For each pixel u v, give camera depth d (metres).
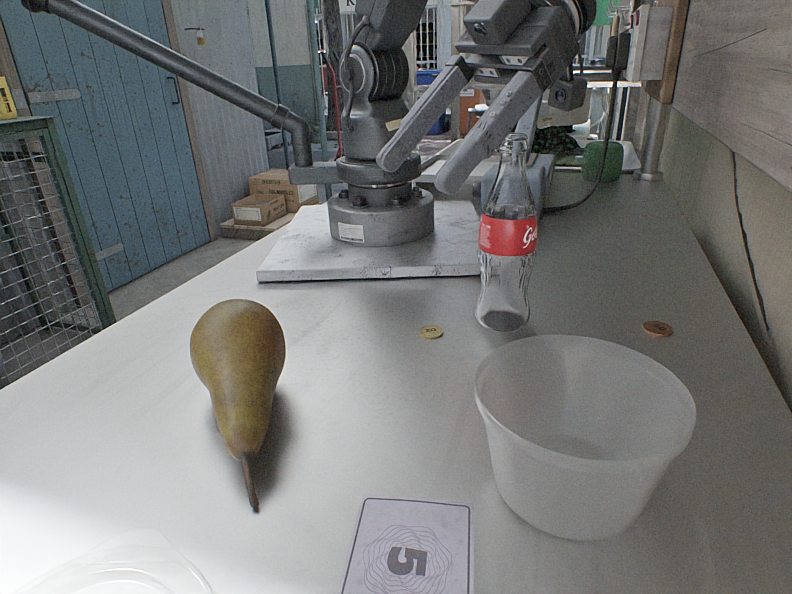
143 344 0.471
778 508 0.277
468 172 0.342
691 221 1.088
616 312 0.493
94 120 2.478
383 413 0.366
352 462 0.323
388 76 0.597
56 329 2.327
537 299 0.525
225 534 0.276
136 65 2.675
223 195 3.519
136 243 2.806
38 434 0.359
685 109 0.504
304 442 0.342
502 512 0.283
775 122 0.262
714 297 0.513
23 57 2.127
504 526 0.274
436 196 0.927
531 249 0.434
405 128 0.392
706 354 0.419
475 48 0.377
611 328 0.465
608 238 0.686
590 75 1.043
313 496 0.299
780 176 0.248
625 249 0.646
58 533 0.280
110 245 2.647
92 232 2.537
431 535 0.270
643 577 0.244
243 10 3.484
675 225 0.726
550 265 0.607
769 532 0.263
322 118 3.612
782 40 0.264
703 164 1.057
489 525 0.275
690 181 1.130
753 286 0.588
